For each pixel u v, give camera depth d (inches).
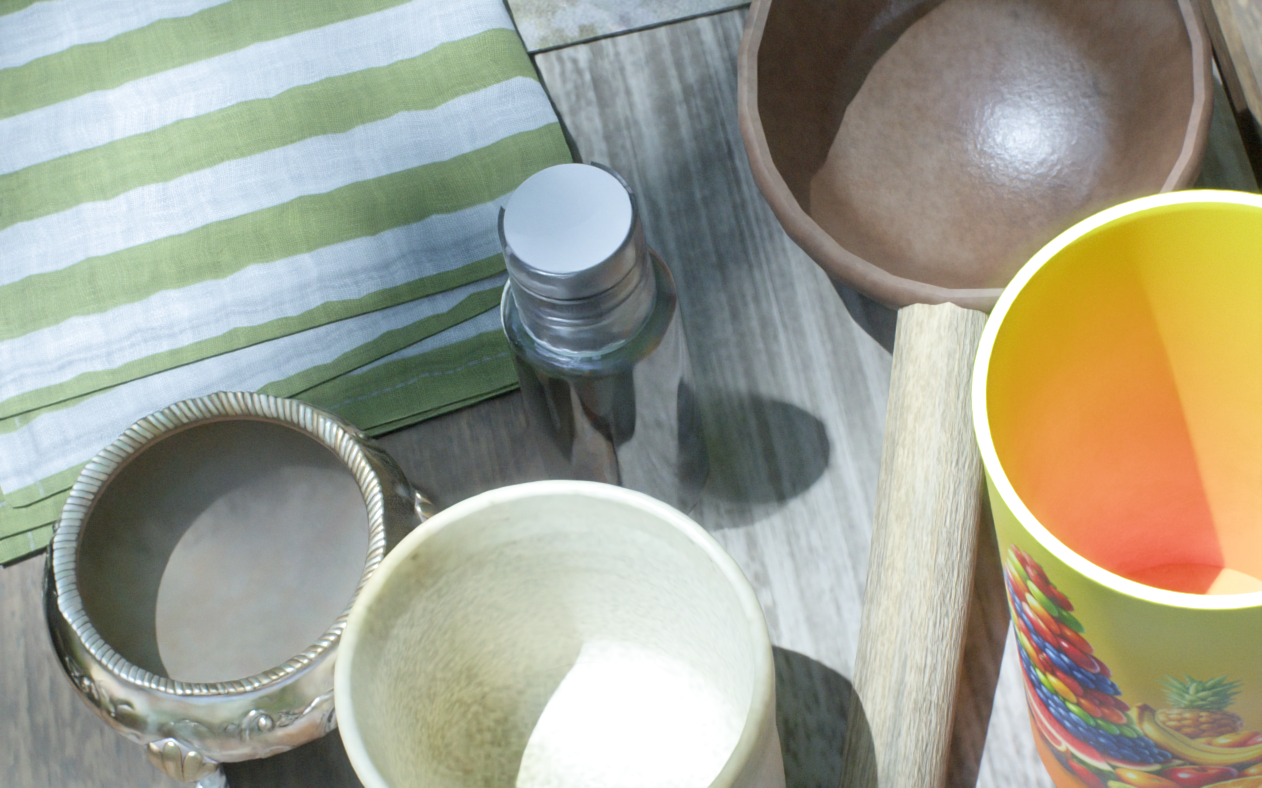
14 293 29.07
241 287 28.82
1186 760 23.61
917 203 28.27
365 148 29.39
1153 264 23.13
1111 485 25.37
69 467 28.16
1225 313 23.61
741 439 27.74
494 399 28.21
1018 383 23.09
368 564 25.59
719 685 25.52
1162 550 26.40
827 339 28.12
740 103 26.81
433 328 28.43
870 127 28.41
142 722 25.50
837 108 28.33
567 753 25.91
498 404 28.18
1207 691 22.37
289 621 26.93
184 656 26.81
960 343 26.19
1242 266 23.10
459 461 27.95
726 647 24.66
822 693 26.49
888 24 28.43
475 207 28.92
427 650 24.91
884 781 25.07
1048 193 28.16
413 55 29.79
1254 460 25.07
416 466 27.97
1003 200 28.26
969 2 28.43
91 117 29.88
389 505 26.03
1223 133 28.69
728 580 23.77
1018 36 28.42
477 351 28.31
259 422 27.24
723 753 25.70
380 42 29.91
